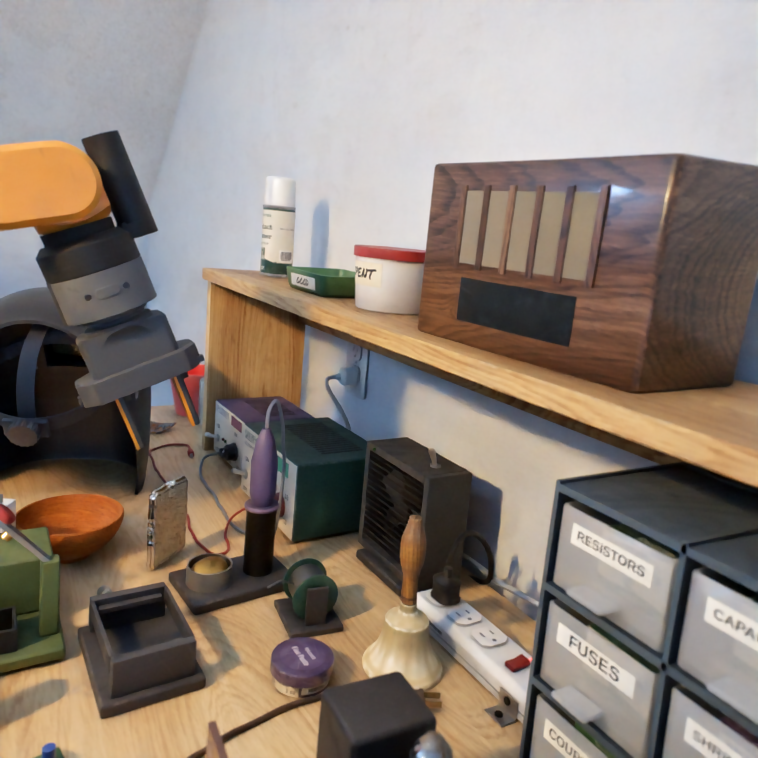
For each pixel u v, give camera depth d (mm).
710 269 523
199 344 1957
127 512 1008
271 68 1458
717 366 558
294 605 751
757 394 552
